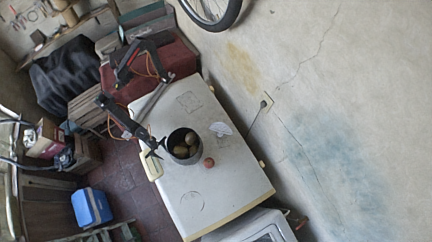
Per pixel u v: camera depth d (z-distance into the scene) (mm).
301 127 621
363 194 406
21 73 1098
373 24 184
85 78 1317
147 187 1762
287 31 430
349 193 475
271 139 914
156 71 972
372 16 175
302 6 321
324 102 450
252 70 750
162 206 1689
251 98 905
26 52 1012
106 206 1590
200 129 1038
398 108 218
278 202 1233
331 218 628
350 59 291
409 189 225
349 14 222
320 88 438
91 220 1220
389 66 201
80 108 1300
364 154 366
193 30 1130
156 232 1581
